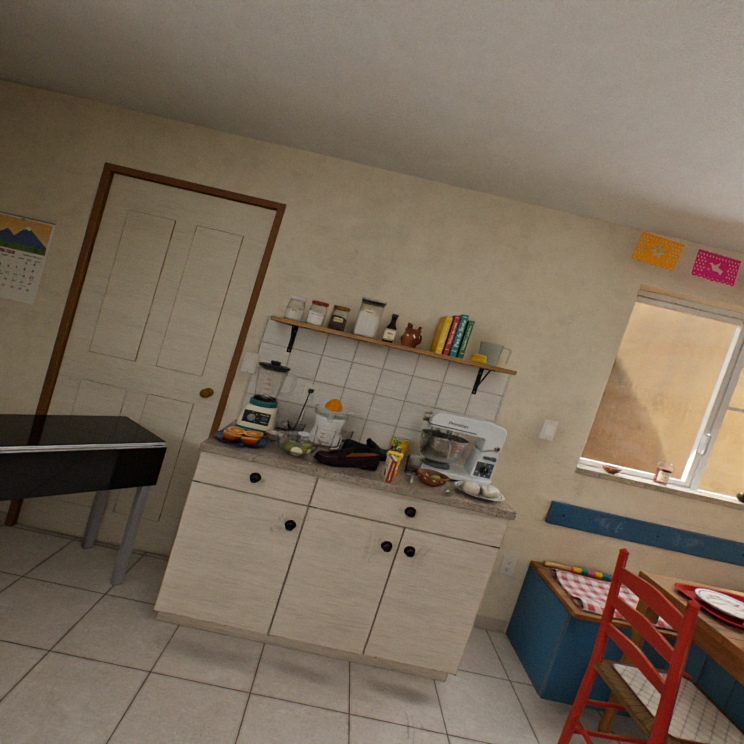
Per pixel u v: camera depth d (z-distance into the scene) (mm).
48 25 1561
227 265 2180
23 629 1619
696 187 1659
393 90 1481
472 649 2094
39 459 1584
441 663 1760
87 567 2053
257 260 2187
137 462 1859
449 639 1754
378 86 1477
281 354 2192
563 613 1888
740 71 1077
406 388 2206
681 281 2185
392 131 1758
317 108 1712
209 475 1708
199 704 1476
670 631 1850
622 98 1267
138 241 2171
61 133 2125
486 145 1701
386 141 1853
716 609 1530
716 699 1871
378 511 1721
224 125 2059
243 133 2100
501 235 2166
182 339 2201
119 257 2175
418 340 2047
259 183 2144
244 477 1709
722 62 1063
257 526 1722
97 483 1760
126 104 2073
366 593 1741
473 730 1625
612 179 1742
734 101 1180
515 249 2171
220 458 1704
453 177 2058
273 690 1600
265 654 1765
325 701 1604
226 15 1297
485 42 1172
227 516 1718
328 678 1715
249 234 2179
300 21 1252
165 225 2167
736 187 1596
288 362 2194
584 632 1849
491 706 1762
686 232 2080
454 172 2002
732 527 2263
